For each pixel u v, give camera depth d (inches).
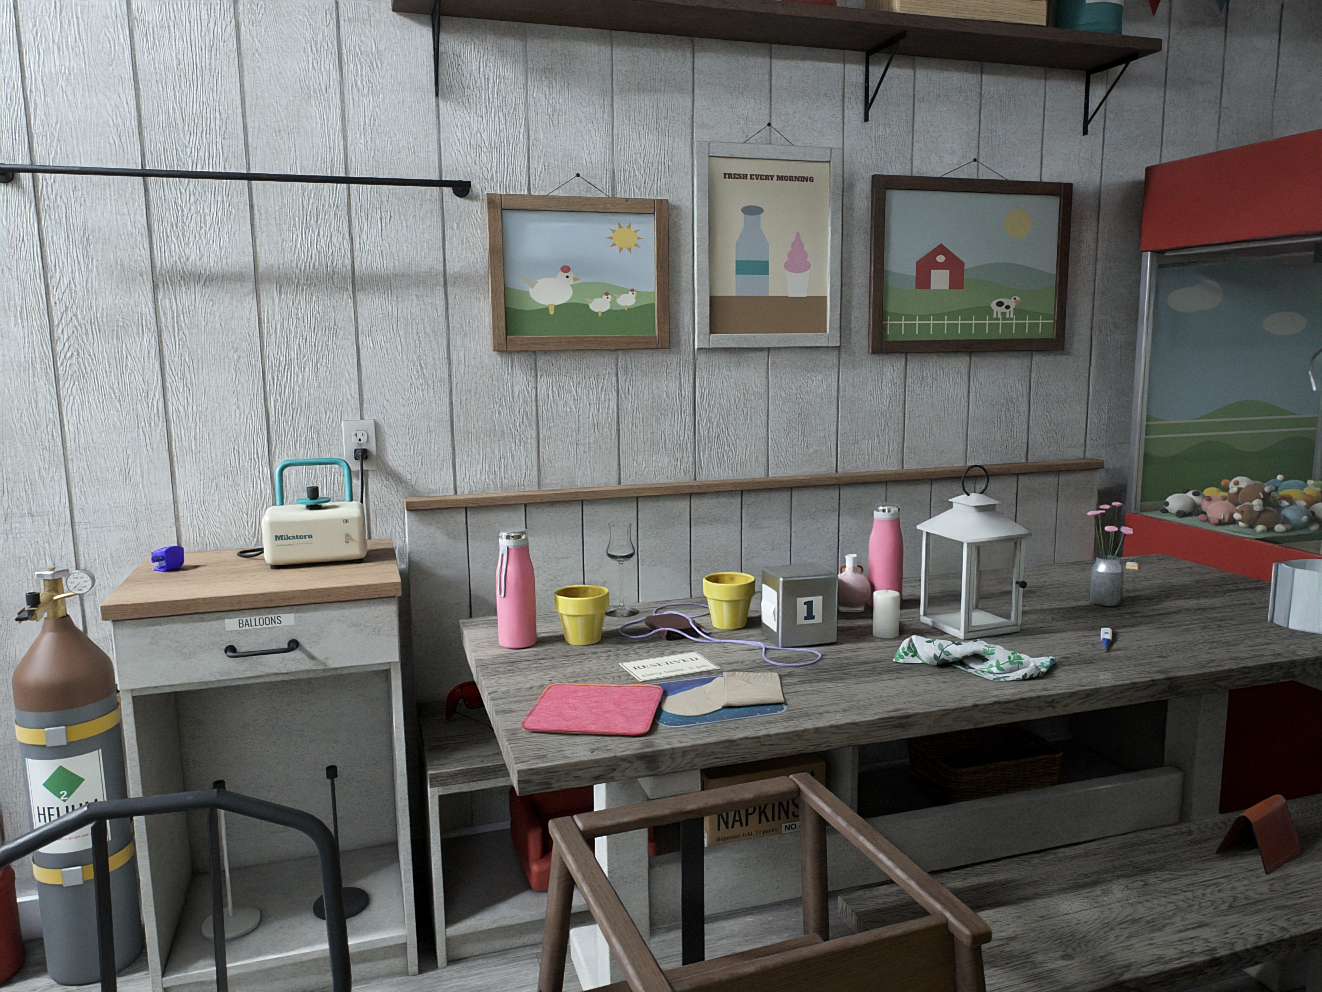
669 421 99.01
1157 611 80.51
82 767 78.75
